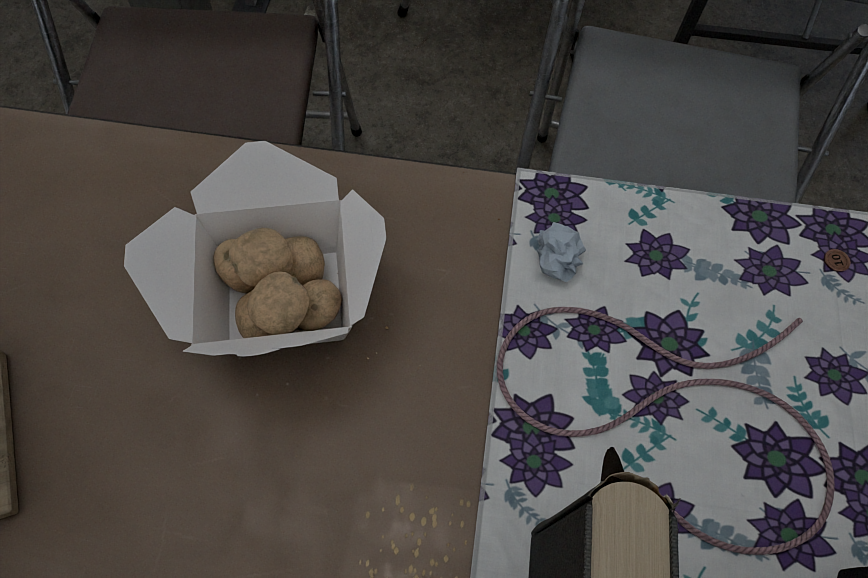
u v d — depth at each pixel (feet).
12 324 1.963
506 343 1.933
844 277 2.057
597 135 3.327
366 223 1.772
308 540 1.721
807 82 3.517
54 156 2.216
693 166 3.255
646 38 3.608
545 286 2.032
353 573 1.690
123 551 1.706
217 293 1.929
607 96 3.433
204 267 1.876
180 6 4.601
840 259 2.077
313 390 1.890
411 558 1.706
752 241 2.107
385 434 1.839
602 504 1.148
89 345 1.938
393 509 1.756
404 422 1.854
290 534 1.727
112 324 1.967
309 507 1.756
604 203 2.161
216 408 1.864
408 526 1.739
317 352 1.938
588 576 1.088
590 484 1.785
